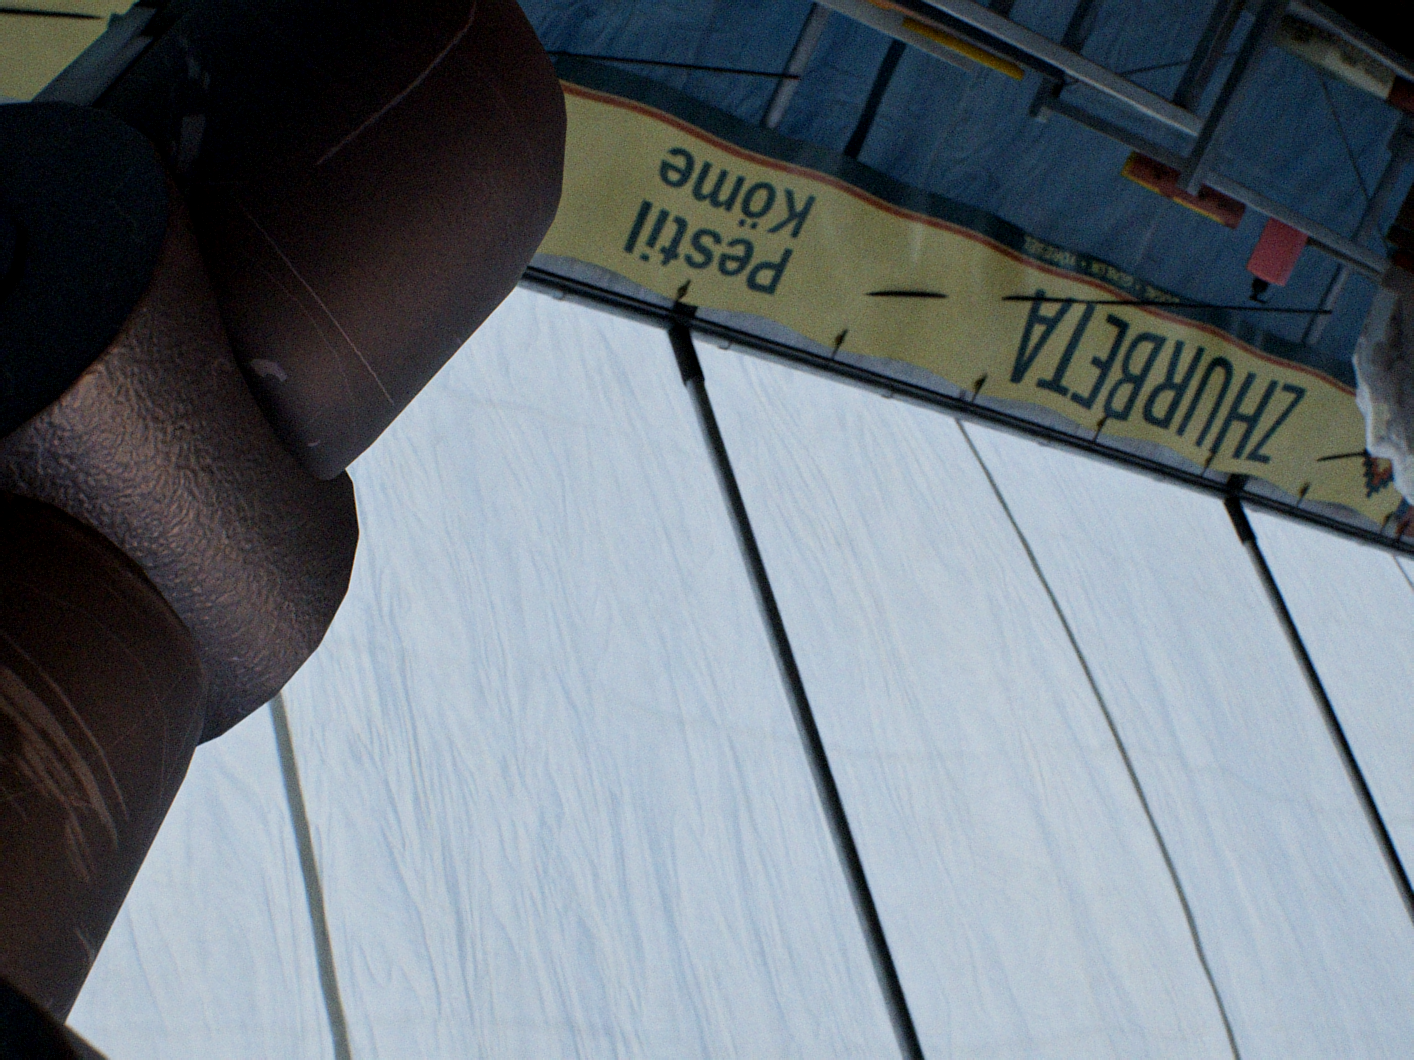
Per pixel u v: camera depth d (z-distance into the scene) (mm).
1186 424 5355
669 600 3865
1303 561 5779
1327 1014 4379
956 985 3751
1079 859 4139
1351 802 5144
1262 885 4496
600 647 3642
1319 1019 4347
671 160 4144
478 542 3572
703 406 4251
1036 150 4810
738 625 3964
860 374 4717
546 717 3421
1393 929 4911
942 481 4715
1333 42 4106
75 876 91
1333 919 4691
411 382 110
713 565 4021
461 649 3379
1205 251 5248
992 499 4787
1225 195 4122
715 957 3396
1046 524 4863
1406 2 4345
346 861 2970
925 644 4309
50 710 90
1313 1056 4234
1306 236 4391
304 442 106
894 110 4506
